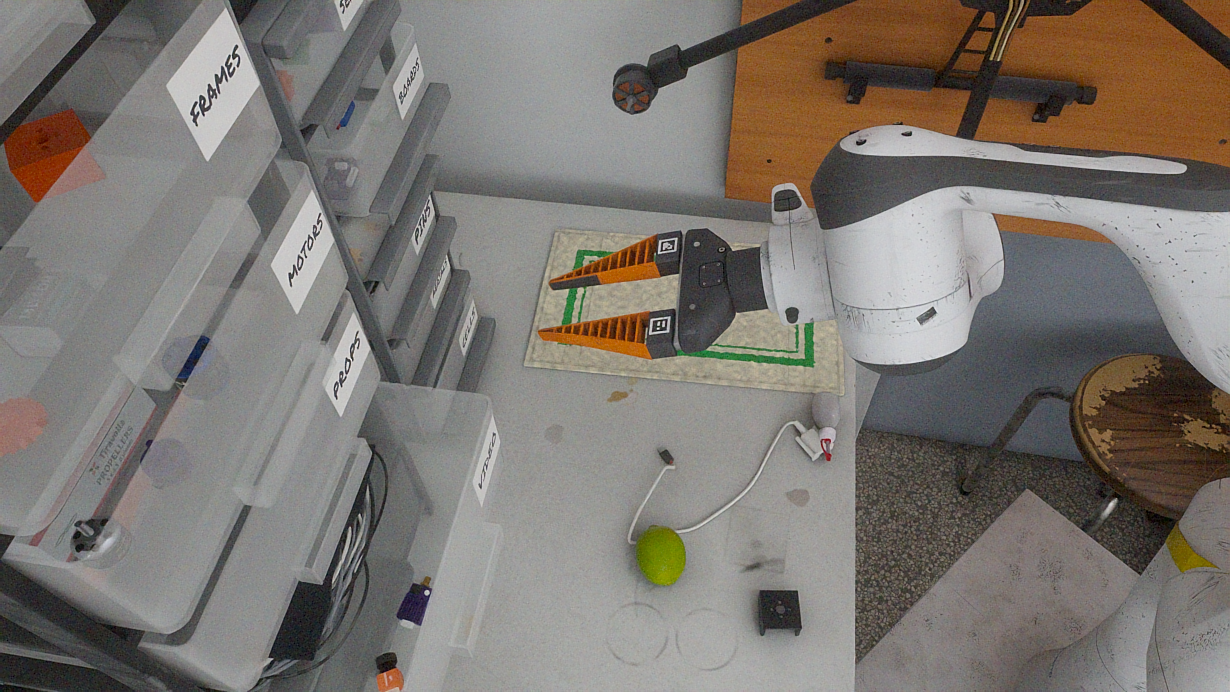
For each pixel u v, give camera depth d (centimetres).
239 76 49.0
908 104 114.1
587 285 81.9
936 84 108.1
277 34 62.9
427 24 123.8
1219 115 106.6
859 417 181.6
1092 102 105.7
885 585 173.8
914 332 59.5
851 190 56.4
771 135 122.5
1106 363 142.4
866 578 174.8
